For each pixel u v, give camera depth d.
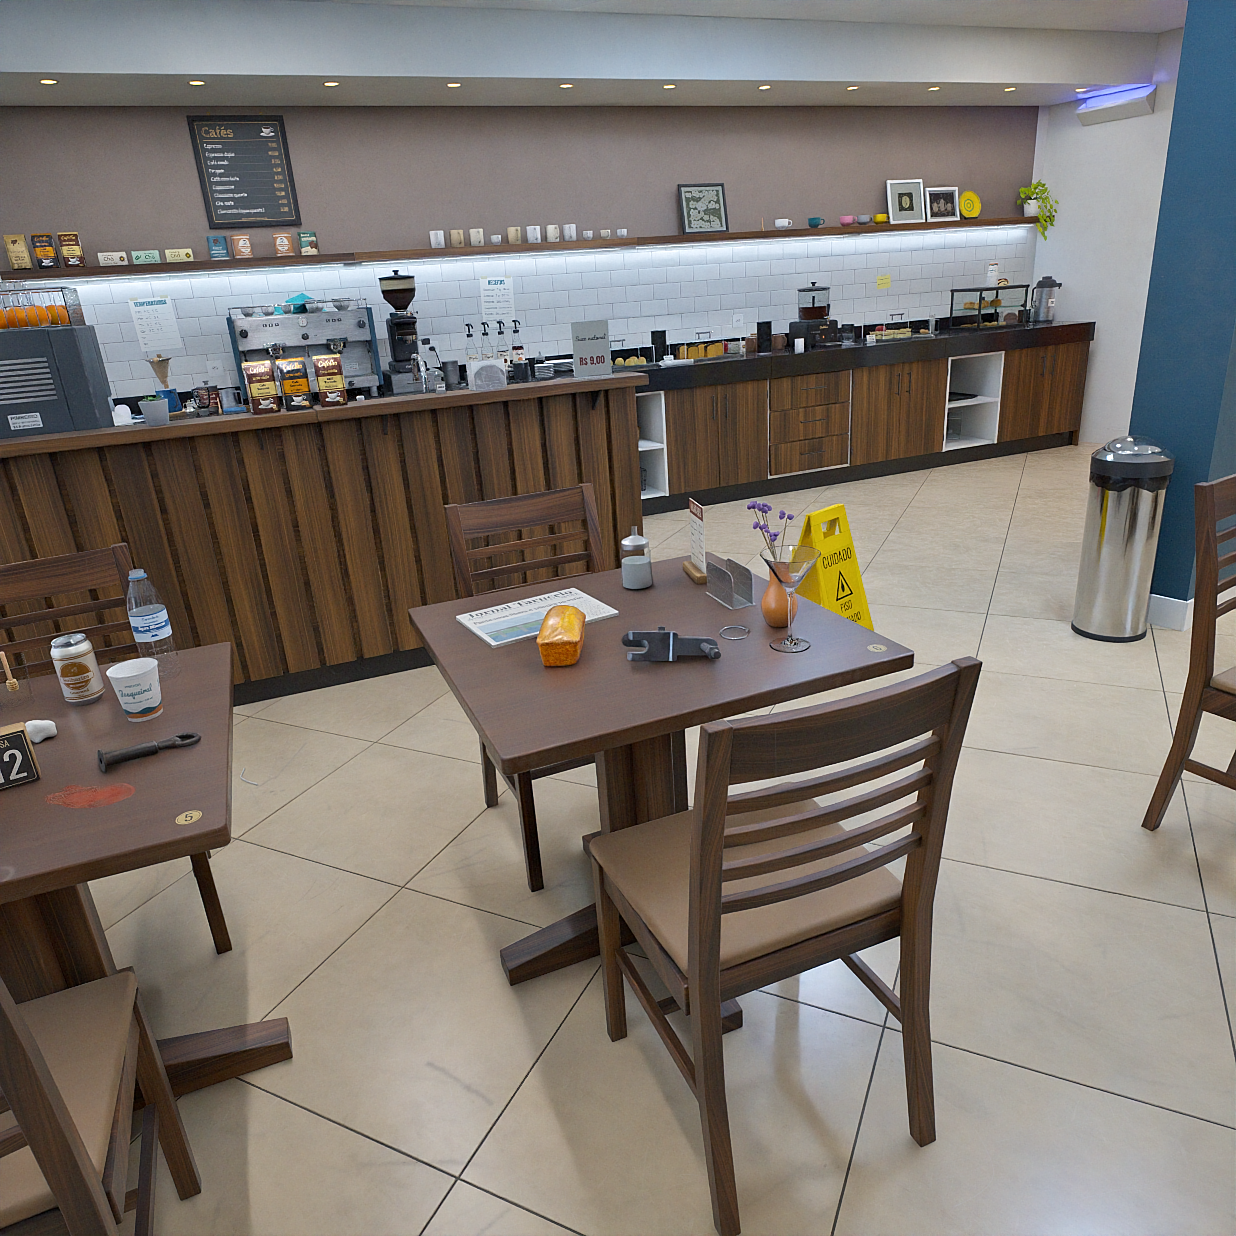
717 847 1.149
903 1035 1.477
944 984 1.831
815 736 1.104
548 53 4.549
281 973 1.995
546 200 5.432
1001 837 2.284
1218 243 3.011
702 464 5.696
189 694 1.630
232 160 4.760
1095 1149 1.473
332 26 4.168
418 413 3.259
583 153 5.429
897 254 6.459
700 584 2.021
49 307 2.954
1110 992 1.782
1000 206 6.662
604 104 5.355
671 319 5.967
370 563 3.363
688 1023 1.781
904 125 6.168
